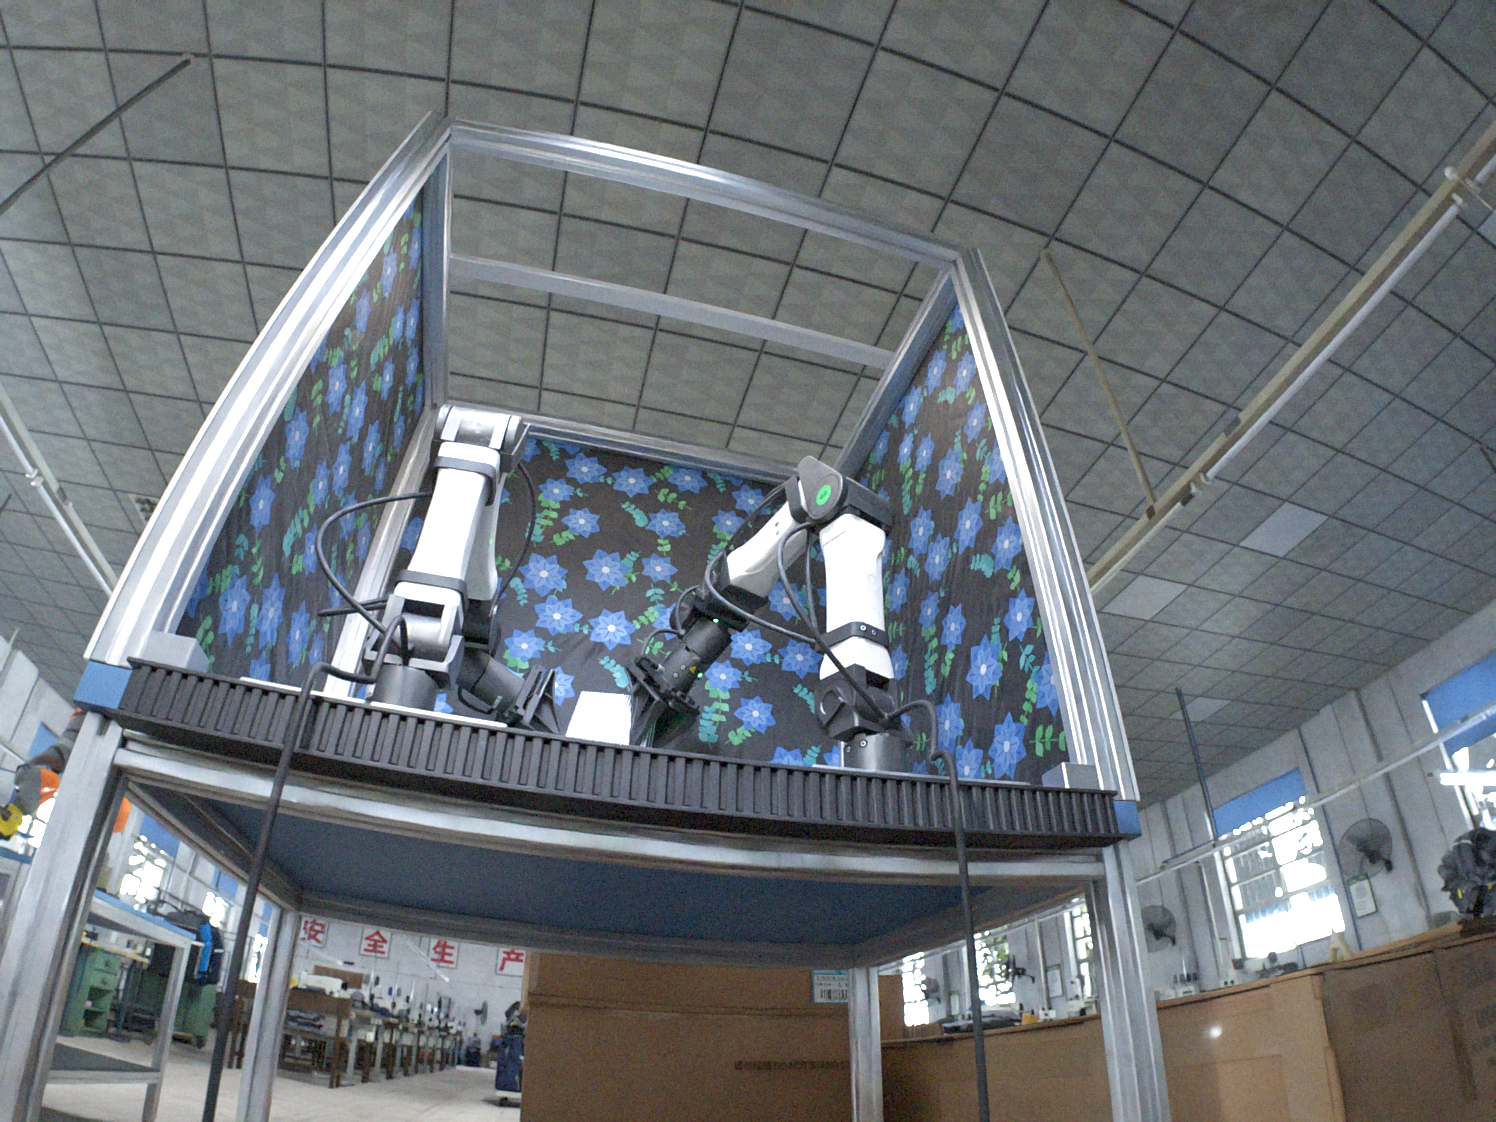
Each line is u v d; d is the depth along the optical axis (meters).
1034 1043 0.907
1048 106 3.047
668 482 1.555
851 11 2.735
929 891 0.795
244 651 0.748
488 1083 10.071
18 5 2.177
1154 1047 0.547
